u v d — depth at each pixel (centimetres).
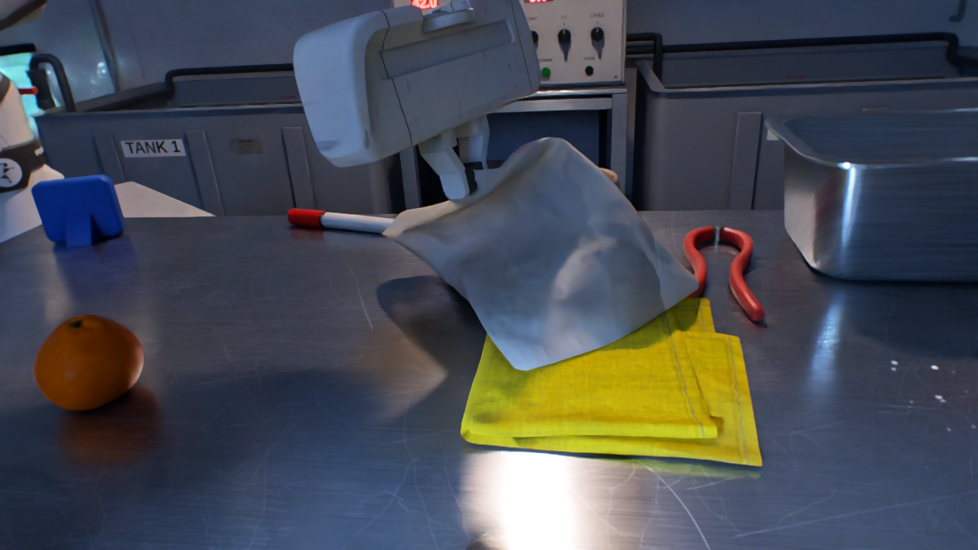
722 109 168.3
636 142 227.3
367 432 36.2
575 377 39.0
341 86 33.5
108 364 38.5
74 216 67.5
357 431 36.3
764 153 171.4
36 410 40.1
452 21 38.3
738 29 229.5
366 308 50.2
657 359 40.3
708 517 29.1
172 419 38.4
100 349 38.4
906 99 161.5
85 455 35.8
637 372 39.2
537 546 28.2
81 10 264.1
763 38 229.7
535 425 34.4
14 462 35.6
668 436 33.4
